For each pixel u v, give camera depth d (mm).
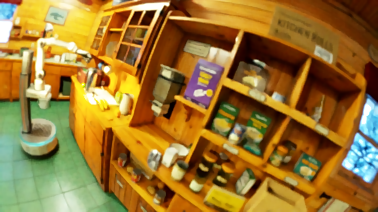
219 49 1010
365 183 407
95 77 1279
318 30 475
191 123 1140
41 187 611
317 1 582
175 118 1213
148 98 1151
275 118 837
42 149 871
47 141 948
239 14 929
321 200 617
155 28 925
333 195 562
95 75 1270
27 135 746
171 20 918
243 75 709
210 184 798
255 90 645
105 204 995
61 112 1870
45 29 716
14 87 939
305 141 730
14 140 640
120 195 1028
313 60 514
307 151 719
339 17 500
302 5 665
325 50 474
